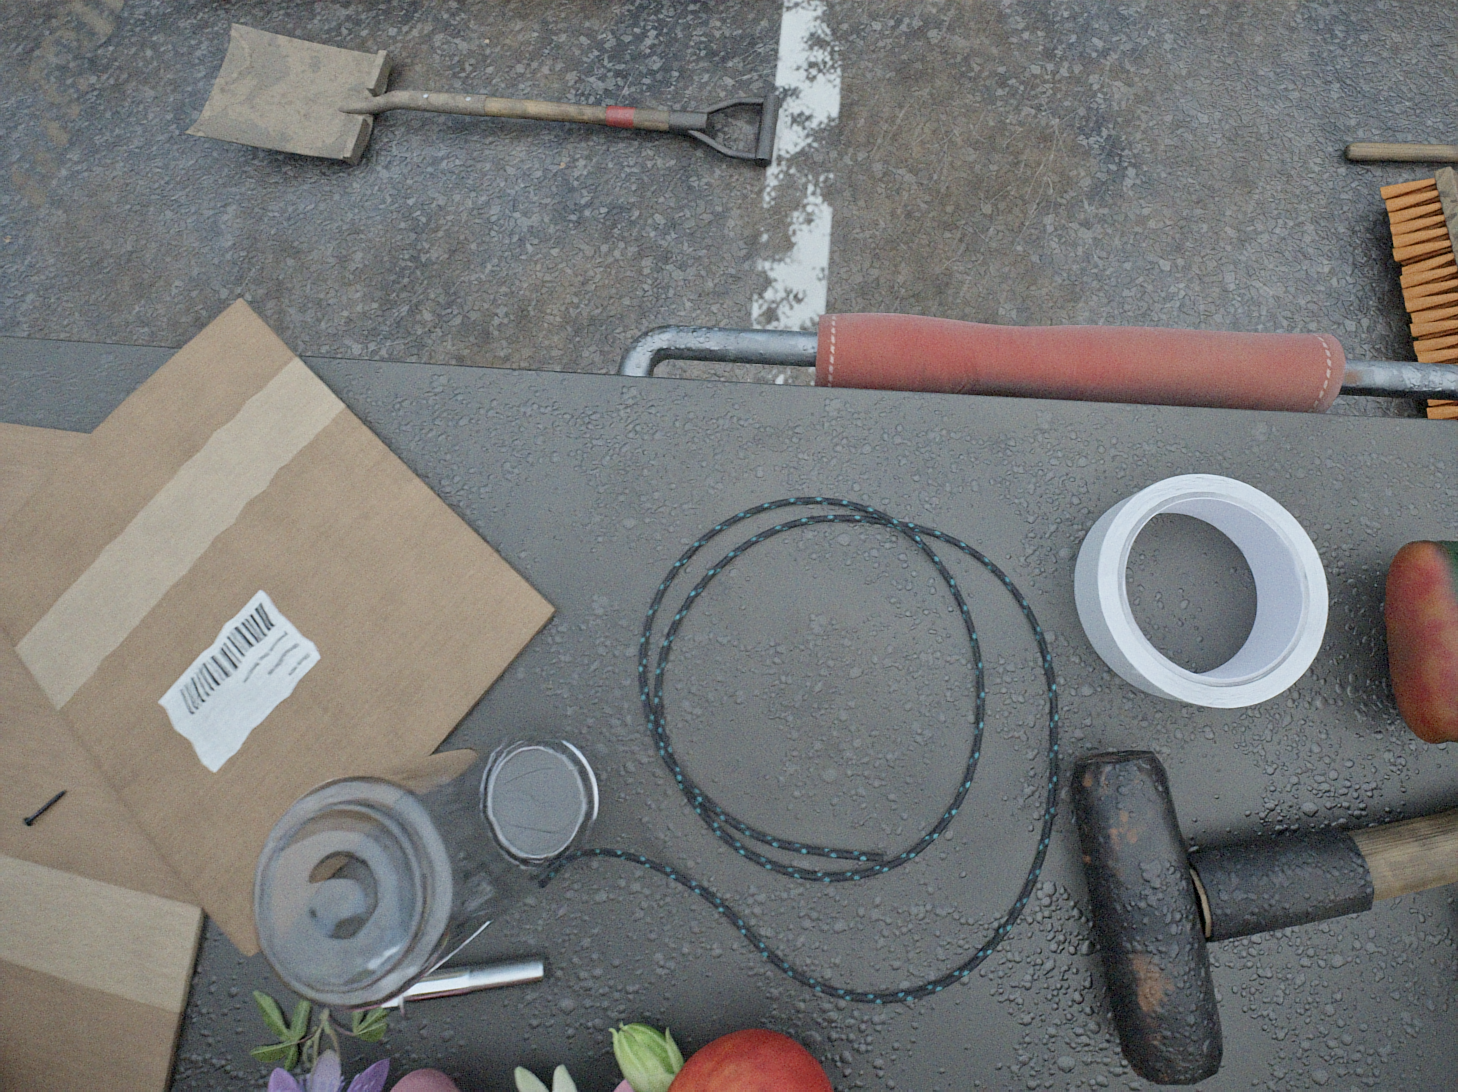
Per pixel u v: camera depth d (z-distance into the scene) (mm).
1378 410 1271
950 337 478
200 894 387
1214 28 1533
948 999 359
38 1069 365
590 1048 362
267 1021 372
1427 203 1303
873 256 1425
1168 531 422
